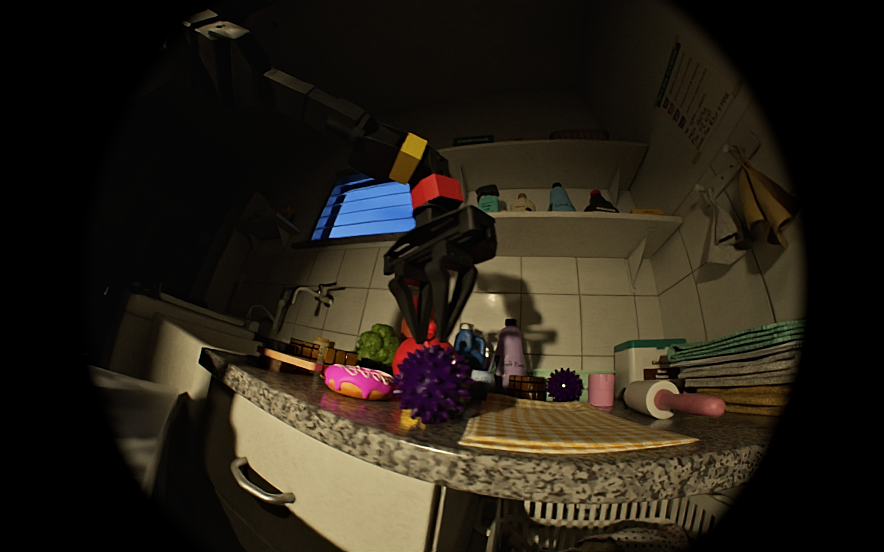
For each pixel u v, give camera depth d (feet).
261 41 3.035
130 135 4.355
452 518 0.616
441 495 0.501
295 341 1.209
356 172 4.617
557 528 1.104
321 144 5.676
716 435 0.347
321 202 4.455
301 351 1.216
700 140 1.117
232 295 4.015
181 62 0.381
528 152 2.452
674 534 0.662
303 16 2.734
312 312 3.189
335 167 4.749
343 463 0.550
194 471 0.704
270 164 6.611
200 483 0.622
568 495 0.337
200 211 7.766
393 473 0.510
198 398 0.842
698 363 0.773
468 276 0.743
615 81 2.248
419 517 0.444
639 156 2.048
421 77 4.191
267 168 6.548
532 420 0.763
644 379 1.341
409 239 0.816
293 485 0.548
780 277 0.593
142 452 0.290
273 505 0.527
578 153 2.288
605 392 1.211
